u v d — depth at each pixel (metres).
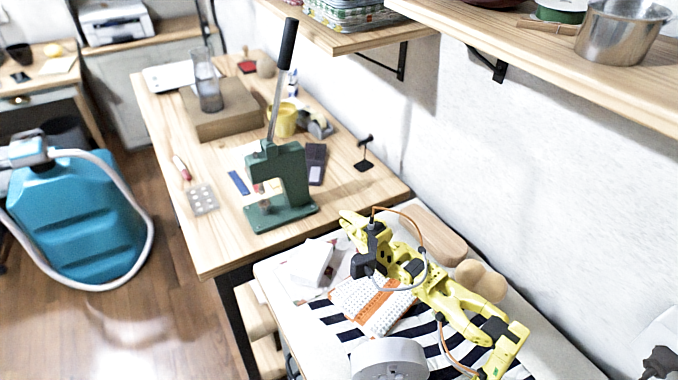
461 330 0.535
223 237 0.993
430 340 0.779
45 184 1.550
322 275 0.891
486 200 0.893
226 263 0.933
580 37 0.445
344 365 0.744
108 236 1.824
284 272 0.906
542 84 0.675
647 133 0.555
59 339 1.744
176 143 1.315
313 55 1.467
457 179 0.960
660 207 0.572
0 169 1.423
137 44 2.378
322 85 1.483
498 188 0.847
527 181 0.772
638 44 0.409
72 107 2.804
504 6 0.566
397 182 1.150
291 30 0.762
